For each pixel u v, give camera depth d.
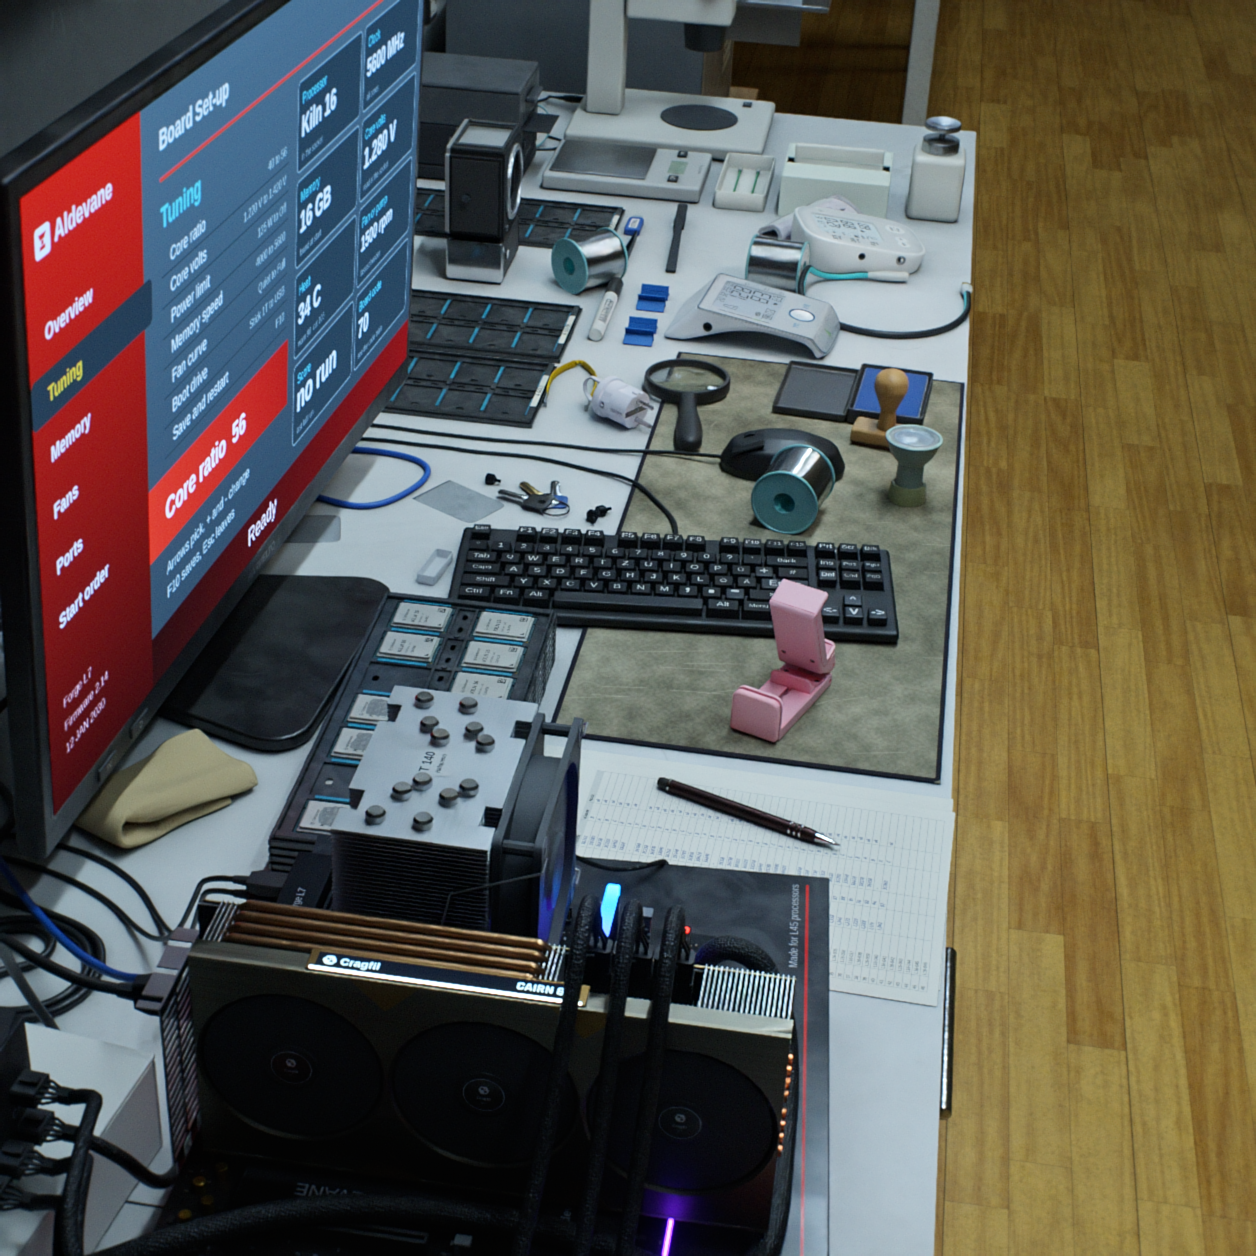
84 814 1.448
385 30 1.647
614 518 1.875
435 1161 1.029
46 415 1.181
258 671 1.615
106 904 1.396
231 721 1.557
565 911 1.169
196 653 1.507
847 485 1.943
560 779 1.084
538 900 1.051
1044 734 2.949
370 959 0.985
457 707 1.136
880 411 2.001
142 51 2.001
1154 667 3.112
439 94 2.516
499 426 2.018
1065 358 4.037
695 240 2.447
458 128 2.295
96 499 1.274
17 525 1.185
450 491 1.903
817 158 2.556
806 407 2.070
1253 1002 2.492
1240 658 3.144
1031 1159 2.261
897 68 5.568
